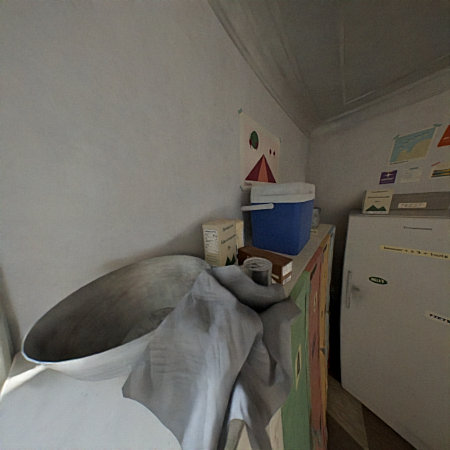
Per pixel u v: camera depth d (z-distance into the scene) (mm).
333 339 1980
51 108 335
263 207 685
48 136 332
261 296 303
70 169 351
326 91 1213
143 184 456
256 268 355
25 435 230
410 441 1345
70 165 350
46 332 233
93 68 375
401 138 1453
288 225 641
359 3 766
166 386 190
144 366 189
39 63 329
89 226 378
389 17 846
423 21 910
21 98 315
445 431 1223
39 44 331
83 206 368
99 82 381
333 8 757
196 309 218
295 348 436
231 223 522
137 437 205
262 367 241
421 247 1055
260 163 1003
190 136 568
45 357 209
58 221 345
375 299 1238
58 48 345
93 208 380
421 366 1193
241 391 167
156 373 190
